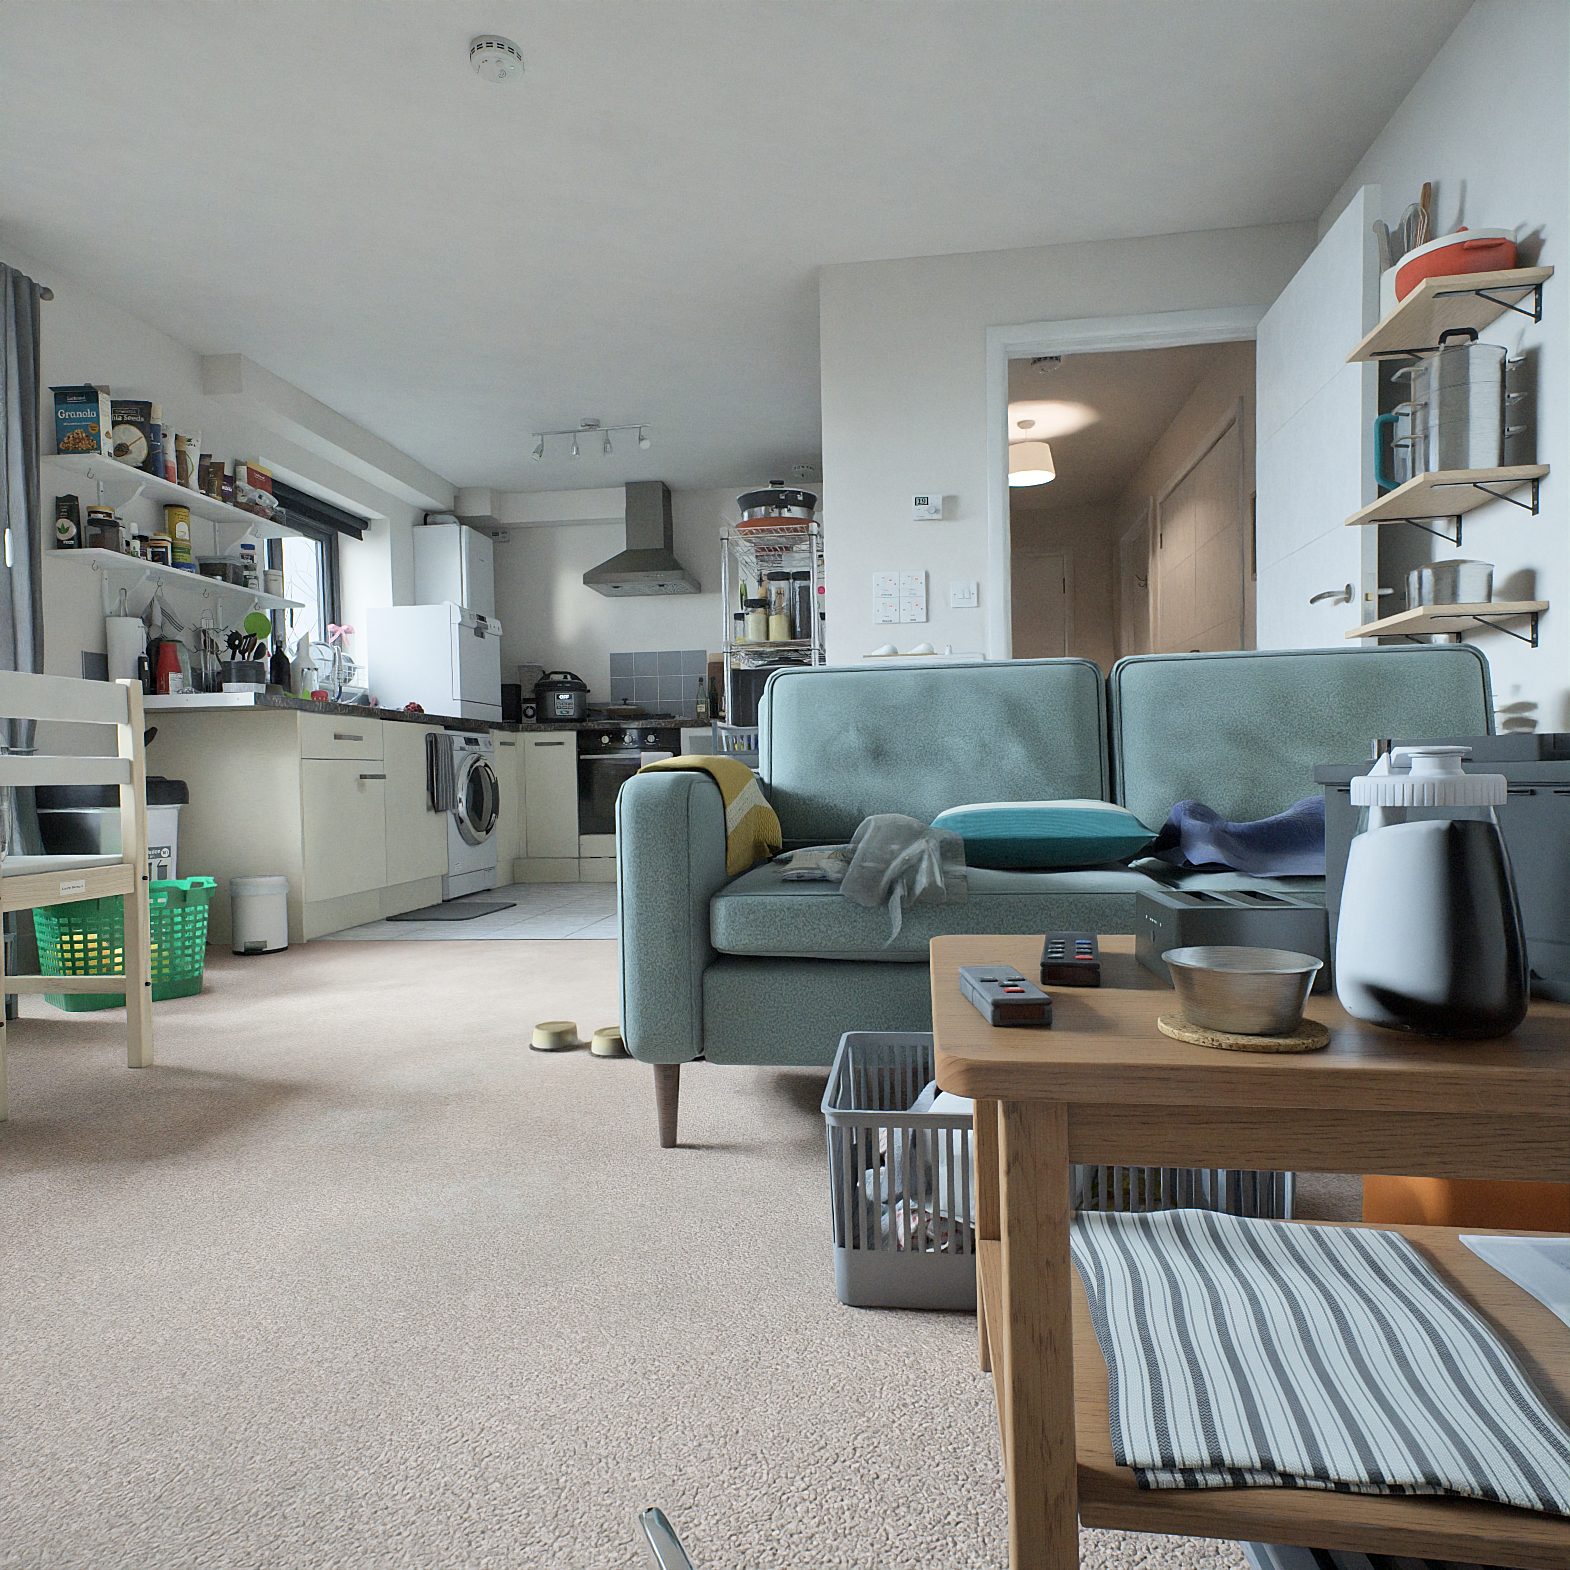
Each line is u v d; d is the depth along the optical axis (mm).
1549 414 2285
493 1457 959
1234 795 2113
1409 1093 610
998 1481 912
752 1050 1653
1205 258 3603
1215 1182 1145
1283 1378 788
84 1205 1565
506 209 3367
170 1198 1579
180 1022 2744
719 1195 1527
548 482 6408
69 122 2940
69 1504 923
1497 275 2285
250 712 4042
